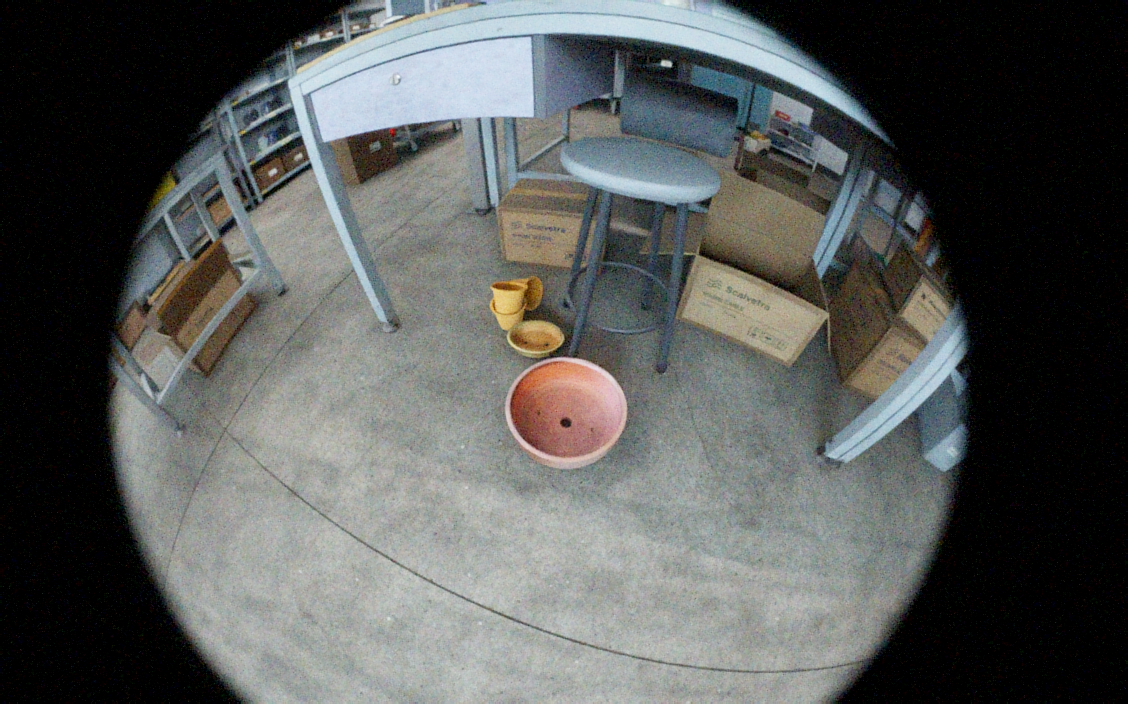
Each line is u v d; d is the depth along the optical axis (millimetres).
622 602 549
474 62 295
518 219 953
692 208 1074
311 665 439
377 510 657
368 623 518
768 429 735
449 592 567
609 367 852
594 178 449
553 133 2149
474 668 480
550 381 791
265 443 745
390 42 263
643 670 466
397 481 696
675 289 641
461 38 258
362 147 1604
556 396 783
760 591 524
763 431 733
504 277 1066
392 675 458
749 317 801
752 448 710
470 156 1134
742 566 562
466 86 331
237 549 569
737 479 671
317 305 1053
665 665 466
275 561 569
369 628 512
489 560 604
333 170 532
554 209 910
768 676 405
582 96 428
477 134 1040
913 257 475
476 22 233
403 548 613
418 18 231
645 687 444
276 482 683
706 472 686
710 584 550
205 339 806
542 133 2154
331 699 398
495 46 269
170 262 1505
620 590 562
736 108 877
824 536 564
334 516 645
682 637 496
